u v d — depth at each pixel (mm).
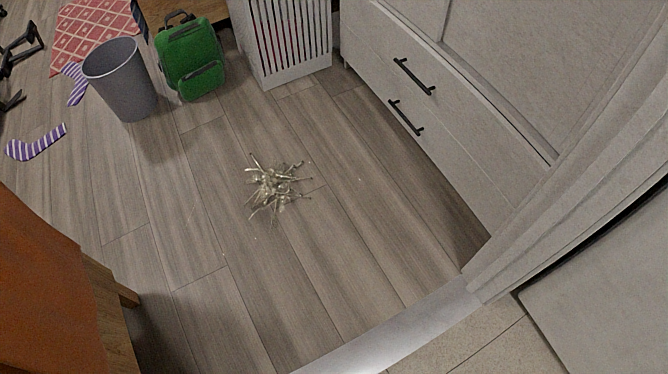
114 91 1120
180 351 866
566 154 477
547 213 543
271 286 961
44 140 1252
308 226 1051
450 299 927
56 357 387
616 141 369
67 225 1059
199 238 1035
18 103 1406
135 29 1621
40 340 369
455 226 1042
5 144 1268
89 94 1390
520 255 676
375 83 1185
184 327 900
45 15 1863
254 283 966
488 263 806
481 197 915
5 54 1539
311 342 884
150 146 1219
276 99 1315
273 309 929
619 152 371
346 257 1001
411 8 847
